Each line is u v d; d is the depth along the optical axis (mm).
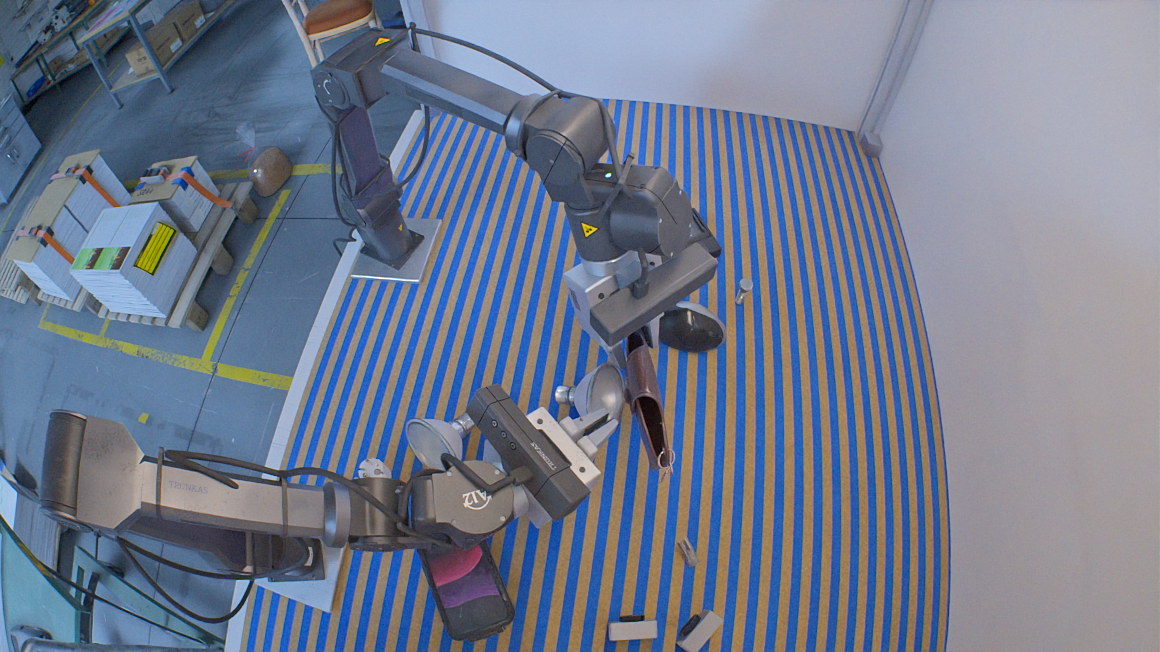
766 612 549
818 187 899
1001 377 517
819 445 656
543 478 387
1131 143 257
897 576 549
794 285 789
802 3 765
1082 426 345
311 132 2280
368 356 755
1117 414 290
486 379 730
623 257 469
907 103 798
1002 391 511
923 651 487
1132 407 267
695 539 605
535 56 972
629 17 865
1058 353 405
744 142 965
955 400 624
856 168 927
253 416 1524
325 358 756
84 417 251
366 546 372
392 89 447
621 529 617
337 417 705
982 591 451
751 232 846
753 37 853
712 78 956
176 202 1638
